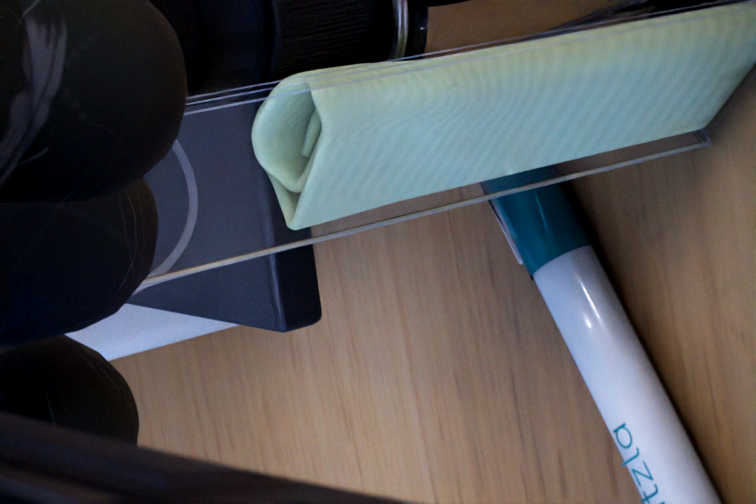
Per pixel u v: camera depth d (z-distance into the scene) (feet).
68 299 0.361
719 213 0.927
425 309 1.151
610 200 0.991
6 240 0.351
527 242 0.994
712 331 0.949
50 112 0.288
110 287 0.367
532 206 0.992
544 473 1.089
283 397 1.315
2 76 0.281
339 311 1.232
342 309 1.228
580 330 0.977
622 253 0.993
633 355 0.971
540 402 1.078
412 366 1.176
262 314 0.960
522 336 1.078
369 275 1.194
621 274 0.997
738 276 0.926
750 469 0.948
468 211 1.095
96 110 0.293
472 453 1.143
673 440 0.957
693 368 0.967
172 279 1.032
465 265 1.108
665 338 0.979
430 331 1.152
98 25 0.294
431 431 1.174
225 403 1.387
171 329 1.215
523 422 1.095
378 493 1.241
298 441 1.312
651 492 0.956
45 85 0.287
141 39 0.299
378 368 1.208
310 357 1.274
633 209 0.978
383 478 1.232
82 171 0.298
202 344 1.396
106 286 0.366
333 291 1.233
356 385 1.234
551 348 1.059
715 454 0.967
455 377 1.141
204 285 1.004
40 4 0.289
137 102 0.297
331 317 1.242
